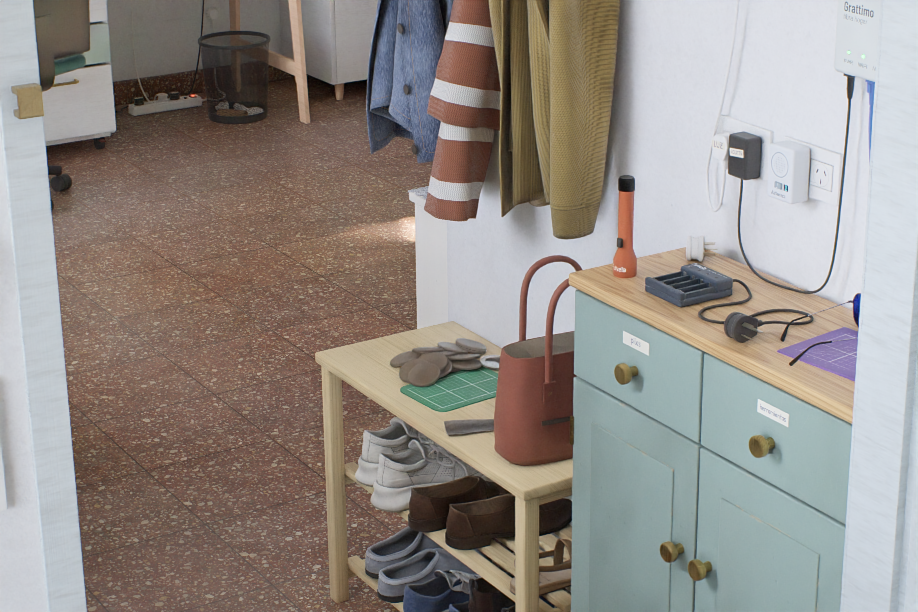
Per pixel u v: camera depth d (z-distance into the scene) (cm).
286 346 485.4
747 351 250.5
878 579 229.5
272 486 409.4
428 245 378.8
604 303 274.9
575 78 293.5
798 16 264.8
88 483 411.8
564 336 304.6
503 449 300.0
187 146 662.3
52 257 153.2
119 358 479.0
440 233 373.8
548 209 328.4
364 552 380.8
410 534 362.7
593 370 280.2
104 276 536.9
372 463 345.7
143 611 359.7
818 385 239.6
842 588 235.6
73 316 507.3
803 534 245.7
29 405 156.0
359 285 527.5
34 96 147.0
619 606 286.0
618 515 281.4
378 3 326.4
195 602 362.7
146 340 490.4
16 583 160.6
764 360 247.6
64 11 574.2
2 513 158.0
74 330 497.7
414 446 340.8
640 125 301.1
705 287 269.9
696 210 293.0
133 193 611.0
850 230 264.2
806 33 264.1
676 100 292.0
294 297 519.1
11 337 153.9
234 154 652.2
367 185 616.4
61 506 160.2
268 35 692.7
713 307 265.6
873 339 222.0
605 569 287.4
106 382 464.5
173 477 414.1
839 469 237.2
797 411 242.0
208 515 396.9
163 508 400.1
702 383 258.7
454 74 312.7
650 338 266.3
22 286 152.6
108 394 457.5
